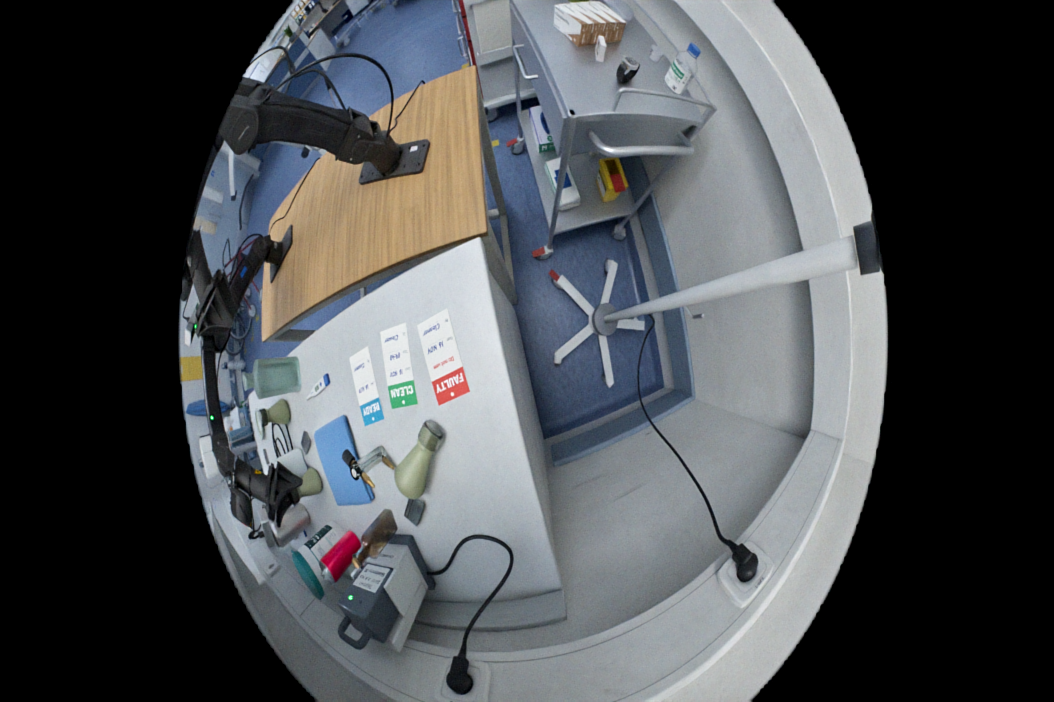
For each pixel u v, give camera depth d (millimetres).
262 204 1234
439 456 334
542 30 364
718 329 637
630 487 571
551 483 749
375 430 334
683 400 840
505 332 498
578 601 309
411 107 377
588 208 934
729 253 509
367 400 332
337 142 214
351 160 266
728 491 347
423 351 332
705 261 638
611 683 115
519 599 331
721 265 560
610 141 481
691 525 343
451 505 334
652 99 364
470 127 377
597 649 172
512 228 1234
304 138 152
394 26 1234
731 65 188
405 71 1234
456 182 377
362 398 332
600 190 907
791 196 192
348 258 377
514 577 334
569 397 1234
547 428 1226
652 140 484
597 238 1234
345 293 414
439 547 334
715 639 88
